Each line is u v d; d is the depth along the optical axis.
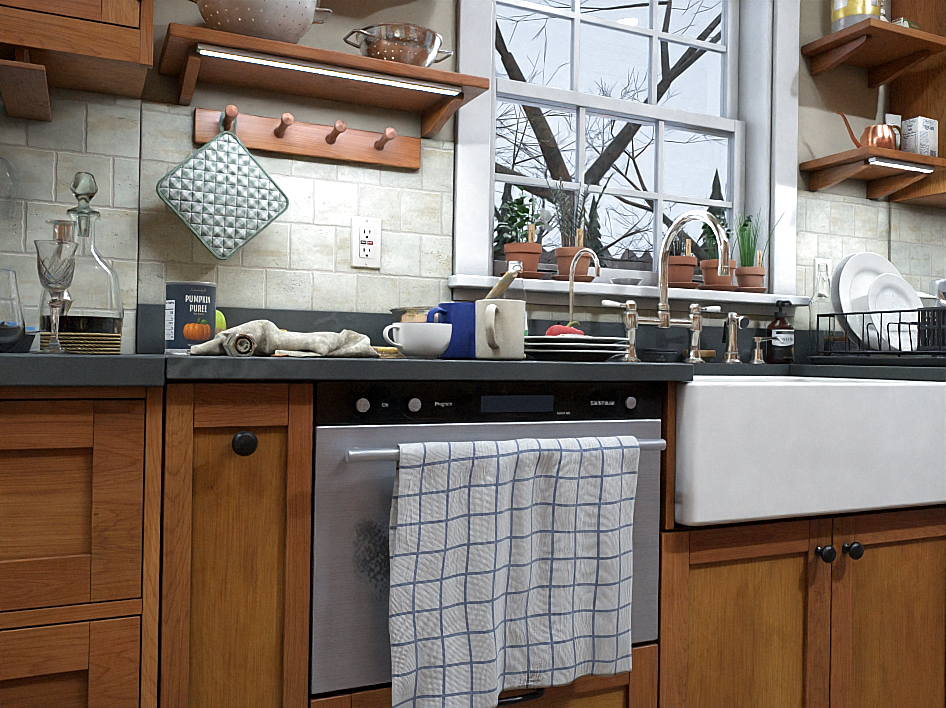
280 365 1.121
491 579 1.198
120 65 1.448
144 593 1.073
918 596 1.714
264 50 1.522
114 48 1.321
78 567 1.040
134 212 1.634
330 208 1.806
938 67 2.418
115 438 1.058
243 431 1.100
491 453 1.217
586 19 2.233
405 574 1.166
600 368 1.340
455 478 1.193
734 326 2.157
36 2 1.274
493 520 1.205
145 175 1.647
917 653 1.713
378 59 1.615
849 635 1.618
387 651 1.214
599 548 1.289
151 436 1.076
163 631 1.083
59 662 1.031
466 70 1.931
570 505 1.271
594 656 1.302
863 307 2.179
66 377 1.011
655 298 2.145
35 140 1.561
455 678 1.189
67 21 1.292
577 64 2.220
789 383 1.504
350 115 1.834
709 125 2.361
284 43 1.537
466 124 1.932
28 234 1.556
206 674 1.114
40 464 1.029
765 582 1.536
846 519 1.613
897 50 2.363
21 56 1.283
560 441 1.277
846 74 2.485
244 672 1.135
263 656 1.146
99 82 1.542
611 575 1.294
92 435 1.046
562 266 2.052
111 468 1.056
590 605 1.294
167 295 1.272
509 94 2.094
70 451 1.043
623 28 2.284
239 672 1.132
